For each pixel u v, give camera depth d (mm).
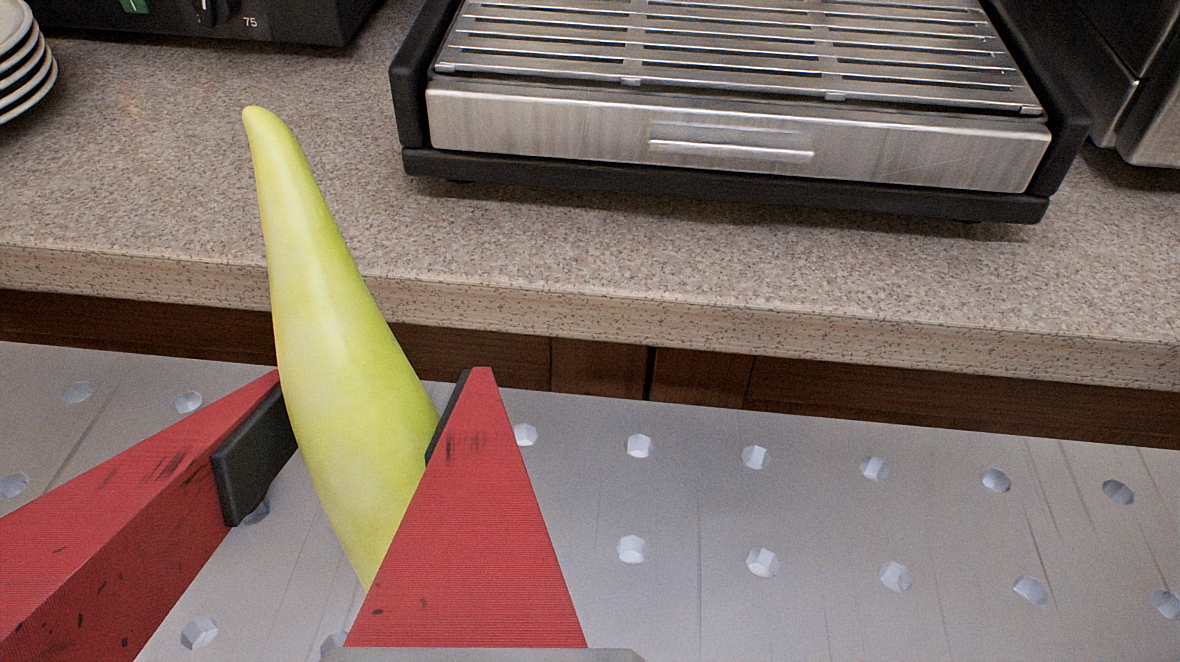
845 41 421
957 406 471
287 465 332
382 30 593
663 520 319
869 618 292
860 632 288
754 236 432
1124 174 484
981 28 437
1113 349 393
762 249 424
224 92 524
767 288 403
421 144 416
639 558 320
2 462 330
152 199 441
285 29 539
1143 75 440
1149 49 432
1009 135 371
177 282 424
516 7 444
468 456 112
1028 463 343
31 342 523
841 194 411
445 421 125
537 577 85
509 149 402
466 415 125
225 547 305
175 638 280
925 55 412
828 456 343
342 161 472
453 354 482
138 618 99
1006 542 316
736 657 281
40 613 83
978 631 290
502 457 111
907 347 406
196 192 447
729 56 406
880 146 381
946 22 444
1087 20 498
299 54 564
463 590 83
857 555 310
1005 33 443
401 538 93
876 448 347
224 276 417
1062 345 394
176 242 416
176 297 433
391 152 480
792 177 410
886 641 286
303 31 539
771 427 353
